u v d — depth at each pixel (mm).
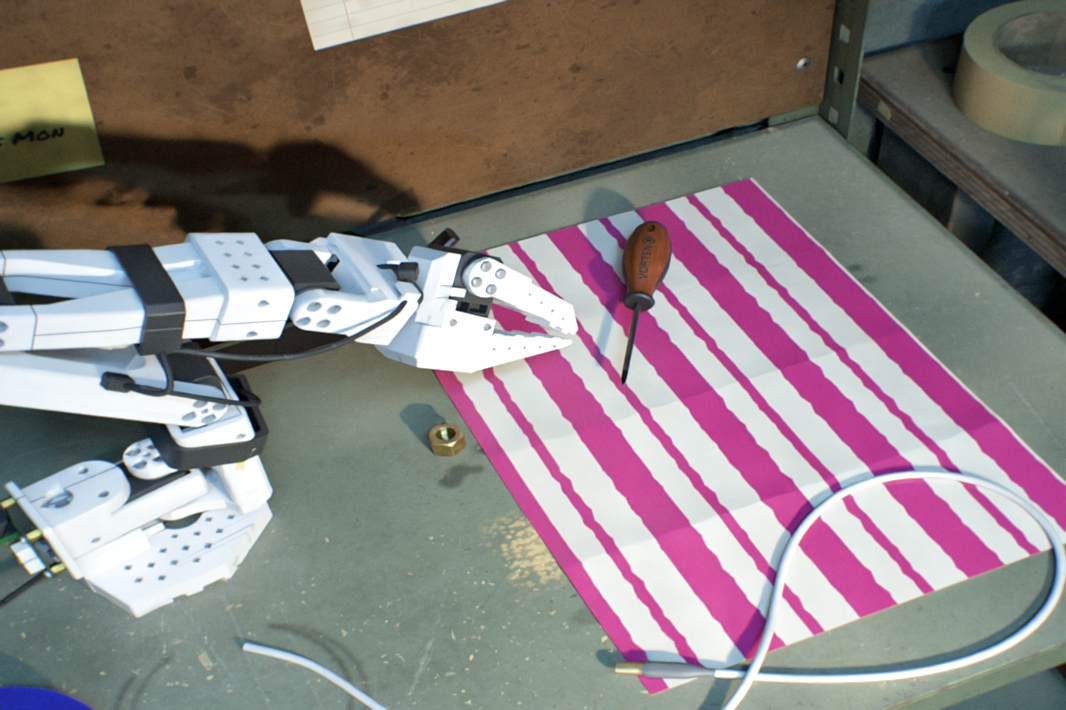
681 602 720
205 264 633
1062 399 804
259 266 638
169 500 720
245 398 734
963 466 772
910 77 960
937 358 830
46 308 586
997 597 715
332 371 847
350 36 796
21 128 765
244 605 733
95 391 626
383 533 761
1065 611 707
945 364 827
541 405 818
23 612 737
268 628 723
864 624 707
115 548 727
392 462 795
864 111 1036
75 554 708
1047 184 876
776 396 814
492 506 770
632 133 939
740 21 896
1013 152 899
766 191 943
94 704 697
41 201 808
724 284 880
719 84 933
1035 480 763
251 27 769
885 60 975
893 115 948
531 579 736
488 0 811
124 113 782
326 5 774
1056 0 936
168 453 683
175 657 713
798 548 739
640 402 815
